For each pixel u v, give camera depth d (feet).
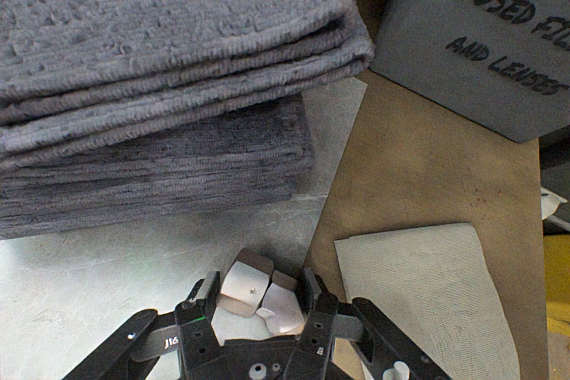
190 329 0.289
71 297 0.465
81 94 0.202
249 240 0.579
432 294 0.630
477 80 0.767
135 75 0.198
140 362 0.326
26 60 0.187
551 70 0.670
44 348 0.433
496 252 0.750
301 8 0.197
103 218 0.421
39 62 0.186
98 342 0.453
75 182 0.354
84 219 0.414
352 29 0.227
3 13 0.194
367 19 0.977
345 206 0.676
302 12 0.197
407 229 0.675
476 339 0.608
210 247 0.553
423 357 0.273
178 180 0.370
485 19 0.619
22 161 0.221
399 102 0.864
